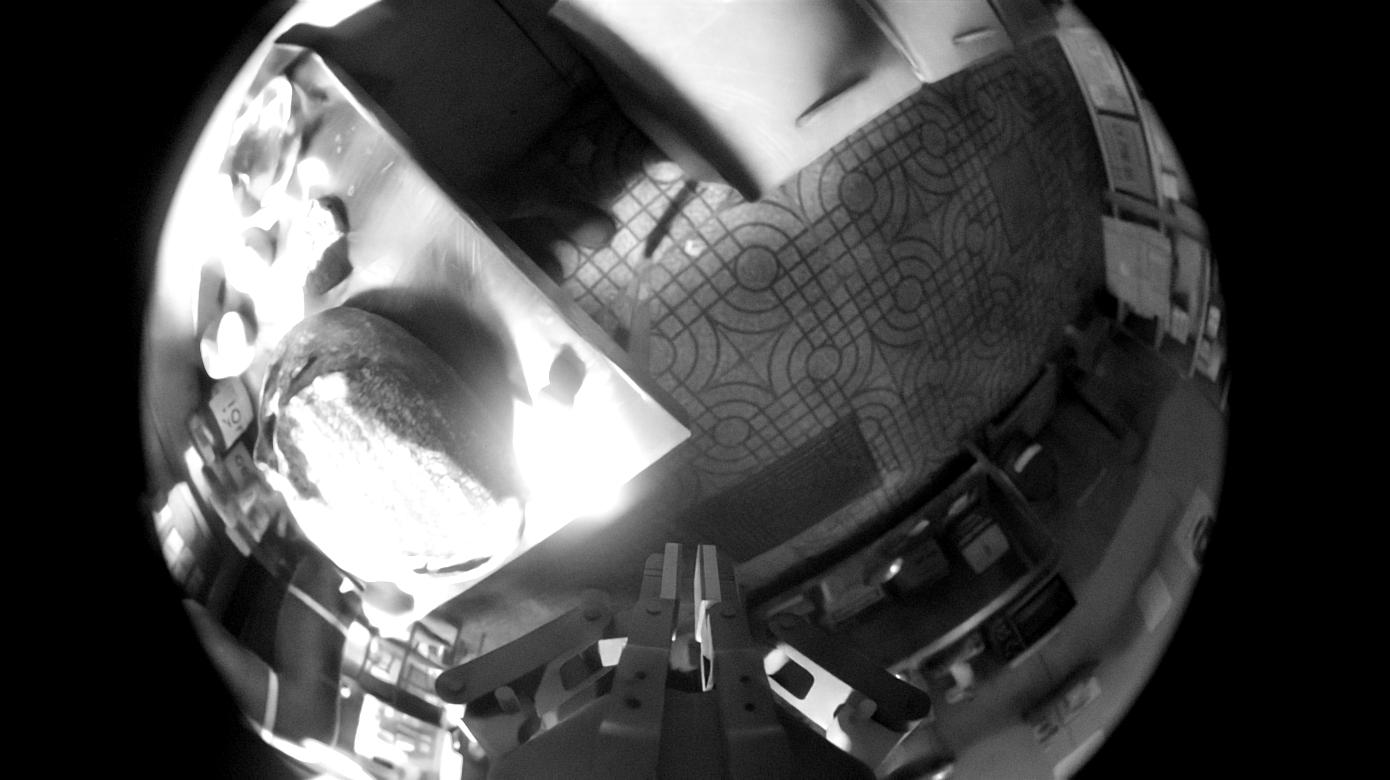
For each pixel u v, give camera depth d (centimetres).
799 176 83.7
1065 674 47.8
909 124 73.8
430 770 194.3
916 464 144.8
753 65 27.3
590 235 83.5
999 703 67.9
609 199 84.0
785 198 86.9
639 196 84.4
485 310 18.2
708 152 32.9
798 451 130.7
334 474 11.4
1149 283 58.8
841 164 81.8
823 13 22.8
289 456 9.8
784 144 32.4
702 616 10.4
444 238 15.8
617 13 22.7
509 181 64.2
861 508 155.2
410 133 29.9
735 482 136.5
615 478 25.1
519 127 57.2
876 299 103.3
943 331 110.8
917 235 92.6
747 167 33.7
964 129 71.9
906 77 26.6
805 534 159.8
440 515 15.6
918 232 92.1
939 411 130.0
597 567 160.1
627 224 87.9
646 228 88.9
